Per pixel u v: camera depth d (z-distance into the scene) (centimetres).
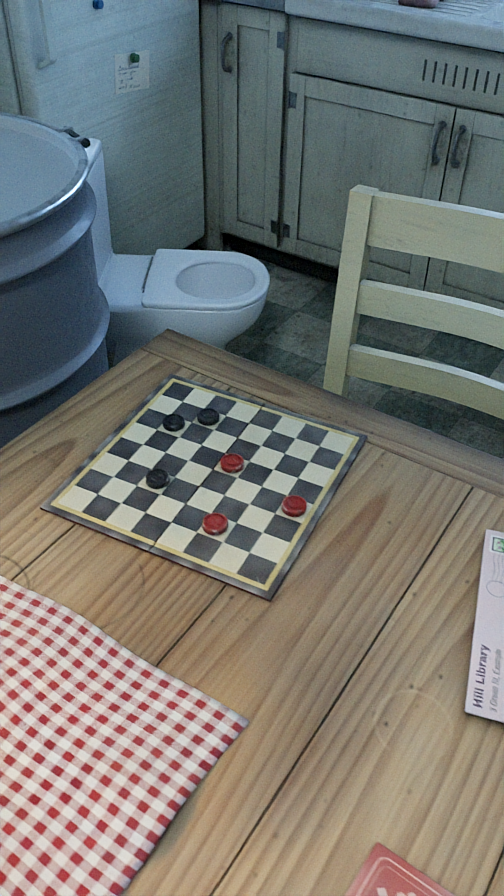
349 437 102.3
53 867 62.4
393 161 236.7
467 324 116.7
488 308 114.9
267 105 248.8
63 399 149.2
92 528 89.5
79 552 87.2
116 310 202.9
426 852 64.0
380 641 79.2
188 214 271.4
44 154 149.5
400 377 125.7
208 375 112.7
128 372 112.8
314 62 234.4
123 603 82.1
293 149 252.4
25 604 81.6
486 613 80.9
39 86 197.2
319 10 219.1
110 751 69.7
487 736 71.7
